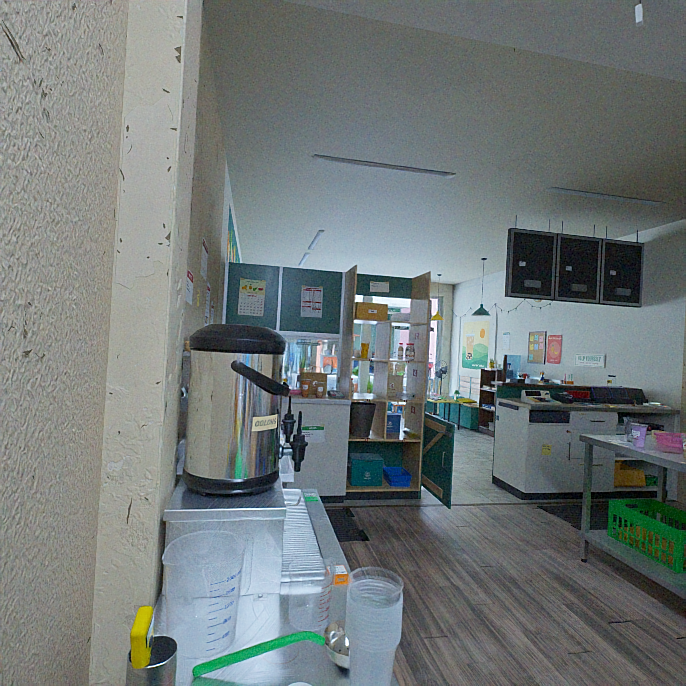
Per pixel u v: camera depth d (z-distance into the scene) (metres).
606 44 1.939
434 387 8.941
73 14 0.695
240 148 3.417
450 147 3.212
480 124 2.867
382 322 4.059
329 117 2.880
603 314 5.508
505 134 2.980
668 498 4.501
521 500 4.195
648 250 4.921
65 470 0.761
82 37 0.733
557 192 3.918
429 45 2.150
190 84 1.083
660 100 2.499
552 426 4.190
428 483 3.930
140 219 0.962
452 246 6.230
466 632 2.174
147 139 0.965
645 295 4.928
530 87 2.443
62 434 0.741
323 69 2.382
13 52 0.538
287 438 1.546
